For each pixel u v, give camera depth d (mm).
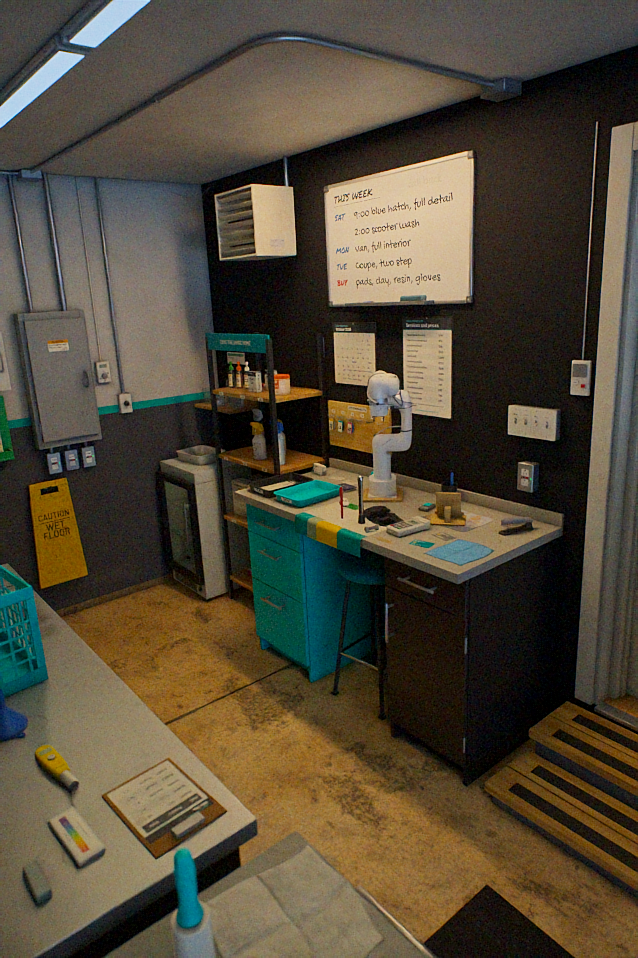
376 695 3066
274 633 3334
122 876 1096
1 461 3536
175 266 4057
